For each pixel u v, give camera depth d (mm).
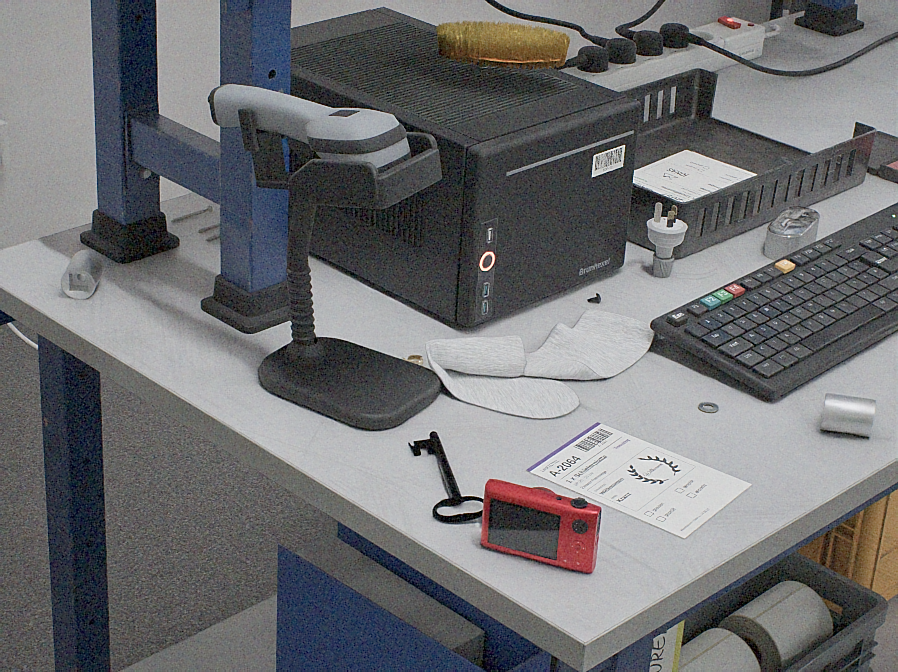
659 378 1649
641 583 1364
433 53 1852
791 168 1960
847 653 2084
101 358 1647
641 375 1653
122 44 1720
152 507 2972
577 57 2235
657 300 1791
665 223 1819
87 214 3632
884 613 2099
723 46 2401
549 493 1365
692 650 2036
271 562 2853
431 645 1668
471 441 1534
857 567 2241
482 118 1694
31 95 3437
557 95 1760
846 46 2532
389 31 1904
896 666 2202
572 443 1537
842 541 2246
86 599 1976
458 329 1713
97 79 1759
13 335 3468
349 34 1889
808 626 2117
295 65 1796
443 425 1555
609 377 1646
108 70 1741
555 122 1695
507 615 1345
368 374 1595
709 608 2201
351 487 1460
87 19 3465
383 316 1729
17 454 3093
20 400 3253
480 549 1392
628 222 1815
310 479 1472
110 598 2747
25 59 3399
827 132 2229
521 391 1607
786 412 1606
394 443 1524
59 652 2022
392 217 1726
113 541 2881
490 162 1632
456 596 1732
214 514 2964
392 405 1549
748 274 1780
